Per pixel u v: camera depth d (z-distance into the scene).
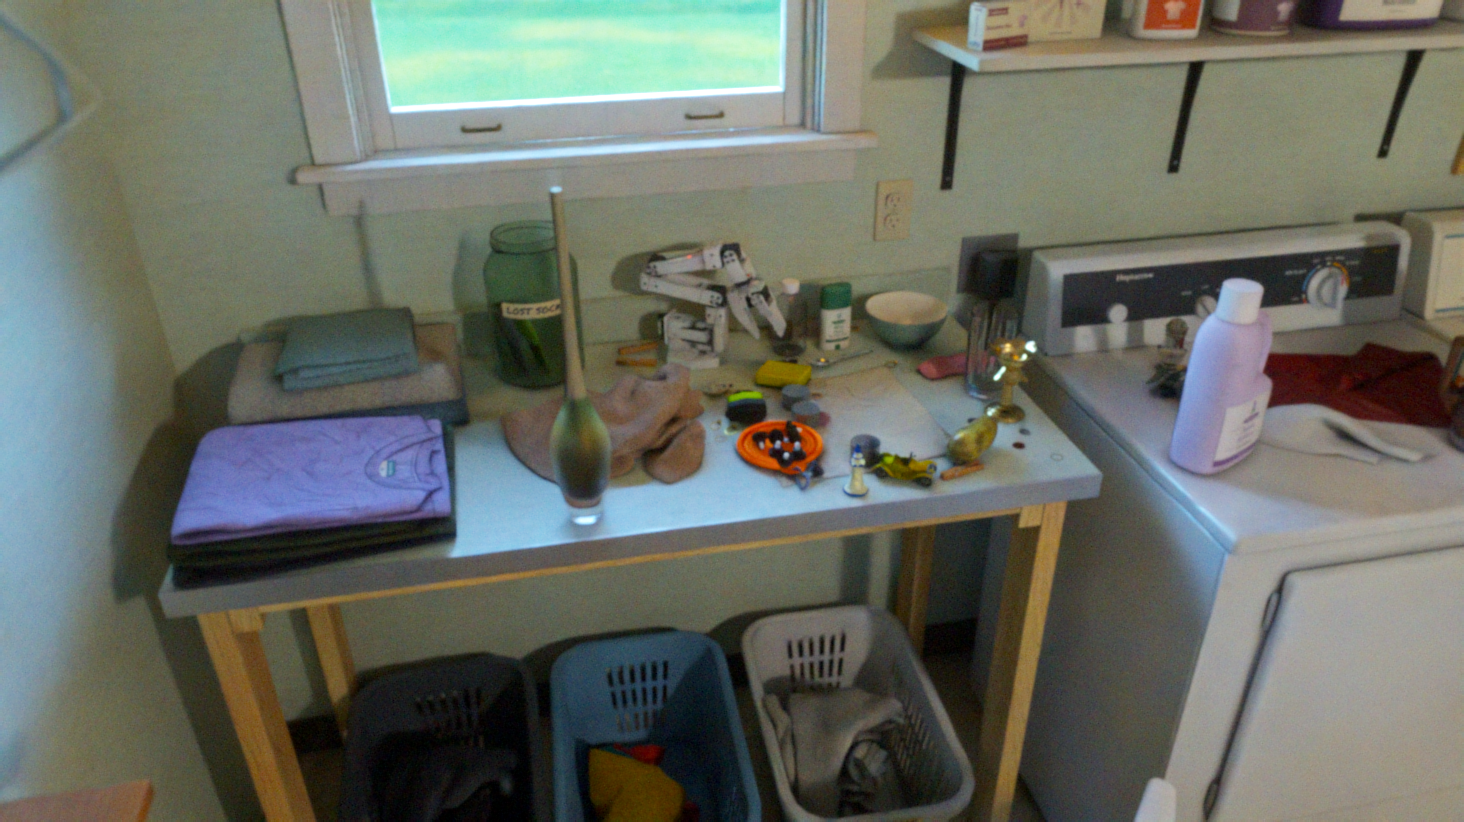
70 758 1.275
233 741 1.871
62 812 0.901
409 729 2.120
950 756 1.905
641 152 1.722
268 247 1.717
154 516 1.621
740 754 1.891
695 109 1.799
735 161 1.792
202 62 1.566
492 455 1.571
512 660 2.108
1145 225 2.040
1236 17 1.653
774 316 1.765
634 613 2.251
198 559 1.293
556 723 1.959
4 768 1.129
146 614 1.550
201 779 1.697
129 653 1.476
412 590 1.439
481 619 2.175
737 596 2.287
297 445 1.475
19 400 1.247
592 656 2.150
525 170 1.726
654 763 2.166
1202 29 1.715
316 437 1.495
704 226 1.855
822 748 1.927
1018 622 1.741
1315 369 1.790
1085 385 1.752
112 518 1.469
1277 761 1.599
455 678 2.103
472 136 1.745
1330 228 1.944
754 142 1.758
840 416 1.665
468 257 1.794
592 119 1.772
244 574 1.311
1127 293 1.844
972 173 1.911
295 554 1.315
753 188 1.839
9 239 1.265
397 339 1.637
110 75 1.549
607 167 1.752
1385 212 2.142
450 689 2.111
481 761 1.848
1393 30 1.694
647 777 1.977
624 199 1.801
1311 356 1.815
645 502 1.459
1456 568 1.461
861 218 1.909
